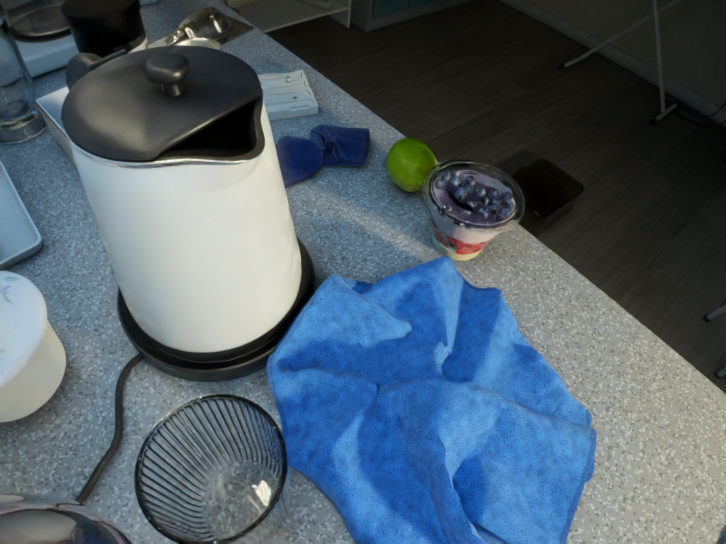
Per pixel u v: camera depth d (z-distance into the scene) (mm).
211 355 368
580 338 444
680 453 380
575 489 344
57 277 430
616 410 401
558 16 2922
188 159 237
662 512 349
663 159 2199
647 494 357
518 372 403
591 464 351
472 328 429
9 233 452
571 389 410
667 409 405
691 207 1997
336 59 2450
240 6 2484
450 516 309
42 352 321
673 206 1986
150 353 371
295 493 338
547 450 351
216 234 281
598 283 1671
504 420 355
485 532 324
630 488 359
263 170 286
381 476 338
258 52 710
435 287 423
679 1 2336
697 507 352
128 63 271
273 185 308
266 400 379
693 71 2465
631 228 1869
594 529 338
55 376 346
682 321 1601
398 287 434
